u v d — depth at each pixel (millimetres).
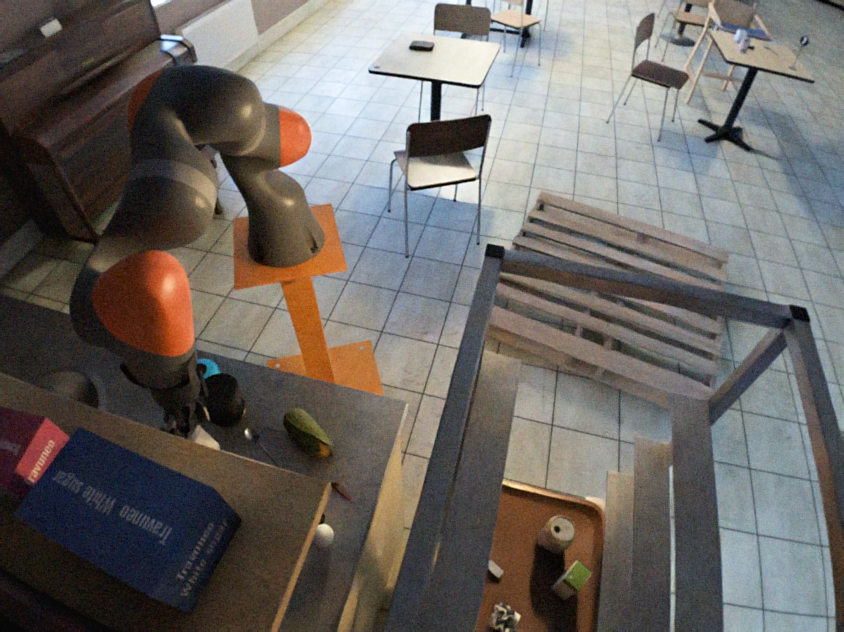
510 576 1036
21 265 2762
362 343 2392
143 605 509
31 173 2460
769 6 7029
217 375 1055
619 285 616
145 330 602
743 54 3264
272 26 4998
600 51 5024
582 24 5610
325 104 4071
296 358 2328
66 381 1171
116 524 466
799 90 4694
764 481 1939
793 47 5678
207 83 751
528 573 1040
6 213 2649
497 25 5465
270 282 1388
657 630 688
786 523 1816
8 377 705
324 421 1094
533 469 1991
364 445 1057
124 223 660
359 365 2305
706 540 625
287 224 1348
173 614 506
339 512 961
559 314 2389
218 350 2369
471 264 2793
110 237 658
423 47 3001
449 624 564
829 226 3121
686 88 4491
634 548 773
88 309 592
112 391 1133
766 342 628
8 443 539
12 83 2197
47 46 2322
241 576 537
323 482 615
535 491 1146
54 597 505
